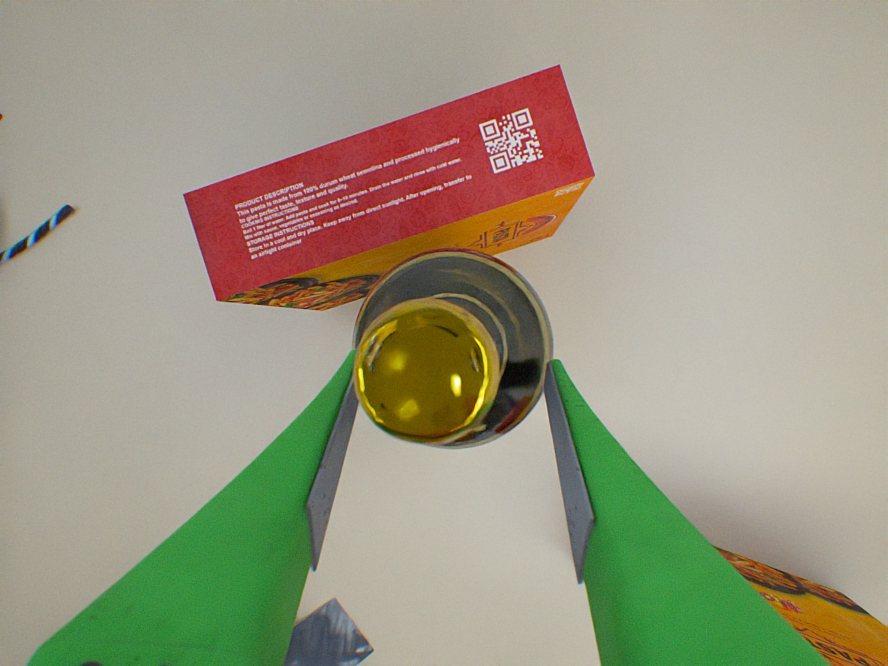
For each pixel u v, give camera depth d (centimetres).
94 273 55.6
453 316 11.4
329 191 32.6
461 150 32.1
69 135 55.5
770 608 11.3
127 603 10.8
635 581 11.8
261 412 54.9
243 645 10.3
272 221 32.8
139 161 55.2
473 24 53.1
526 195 31.9
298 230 32.7
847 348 51.6
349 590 54.6
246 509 13.1
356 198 32.5
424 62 53.4
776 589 45.5
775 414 52.1
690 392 52.5
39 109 55.7
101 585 56.1
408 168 32.3
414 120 32.2
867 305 51.5
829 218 51.5
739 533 52.4
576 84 52.6
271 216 32.8
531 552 53.6
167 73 54.9
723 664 10.1
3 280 56.2
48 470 56.2
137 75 55.0
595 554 13.2
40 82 55.6
